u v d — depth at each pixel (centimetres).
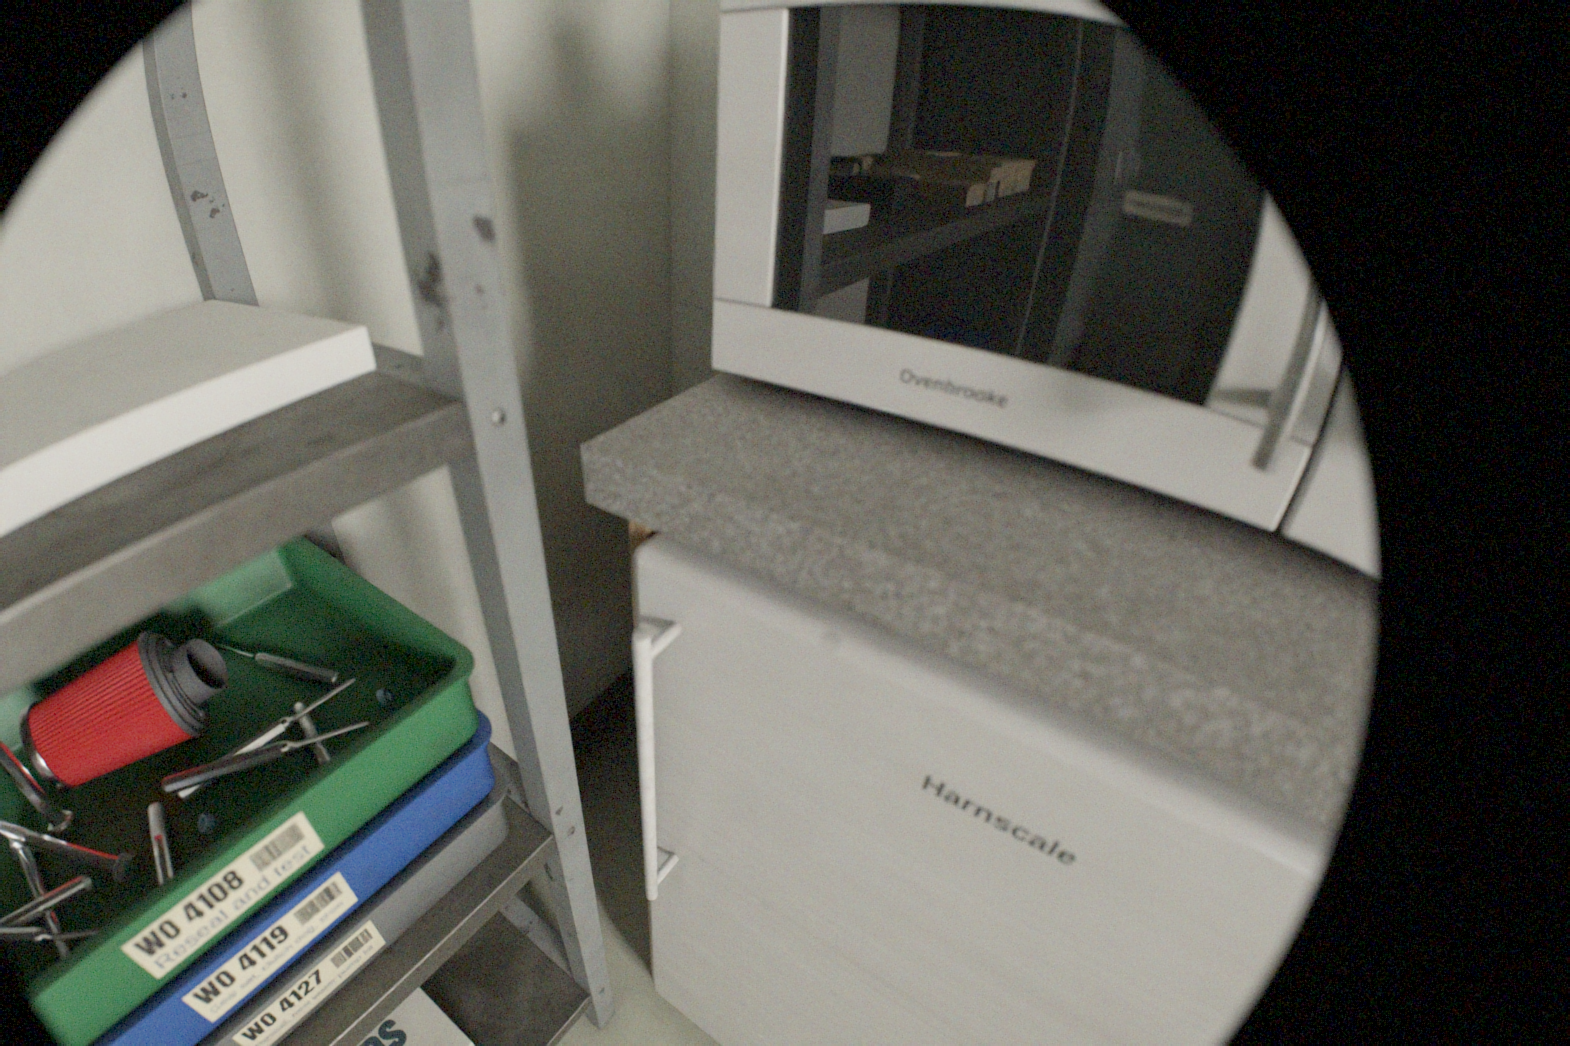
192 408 29.5
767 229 37.5
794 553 32.6
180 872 32.0
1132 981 32.7
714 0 73.9
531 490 38.4
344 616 58.0
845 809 42.2
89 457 26.3
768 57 32.2
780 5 30.3
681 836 59.8
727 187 37.7
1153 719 24.3
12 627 20.1
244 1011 38.5
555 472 96.4
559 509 100.3
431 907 51.7
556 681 48.0
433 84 24.5
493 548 38.3
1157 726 24.3
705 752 49.9
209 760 46.2
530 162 72.5
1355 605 25.1
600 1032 90.5
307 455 28.1
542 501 96.6
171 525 23.8
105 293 46.0
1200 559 28.3
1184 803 26.5
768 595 39.0
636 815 119.9
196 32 41.9
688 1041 89.2
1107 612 25.6
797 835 47.3
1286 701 21.1
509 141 69.3
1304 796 20.9
